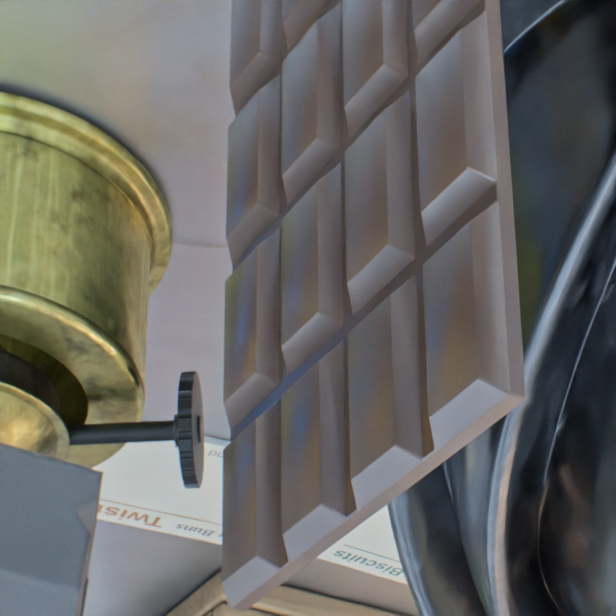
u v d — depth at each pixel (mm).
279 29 265
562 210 313
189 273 404
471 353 194
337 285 229
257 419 237
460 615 386
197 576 556
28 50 331
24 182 339
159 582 558
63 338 341
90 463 388
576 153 313
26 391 346
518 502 333
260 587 232
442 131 210
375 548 540
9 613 112
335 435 220
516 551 342
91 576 551
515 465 325
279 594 561
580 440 326
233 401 246
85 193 350
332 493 217
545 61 323
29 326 336
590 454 323
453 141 207
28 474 121
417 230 216
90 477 124
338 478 218
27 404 345
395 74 227
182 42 334
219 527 519
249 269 249
